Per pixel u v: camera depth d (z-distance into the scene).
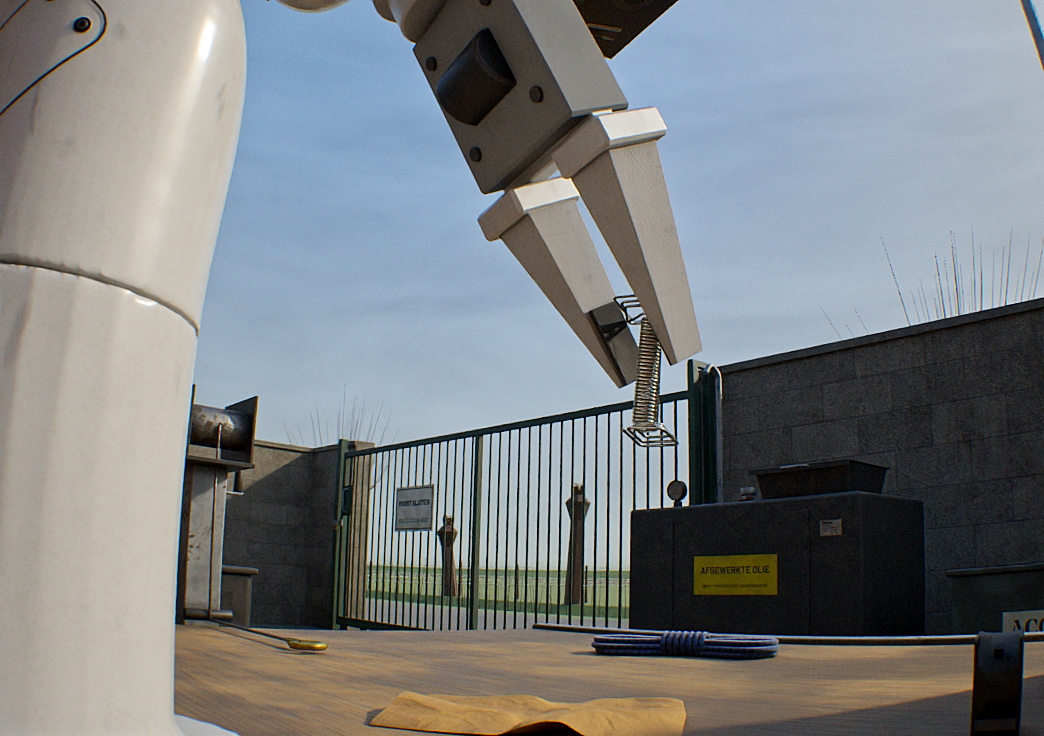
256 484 8.495
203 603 1.539
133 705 0.145
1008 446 3.655
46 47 0.147
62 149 0.146
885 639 1.343
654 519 3.863
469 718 0.667
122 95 0.155
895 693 0.783
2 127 0.142
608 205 0.287
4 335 0.136
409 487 7.255
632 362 0.322
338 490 8.165
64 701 0.130
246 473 8.438
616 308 0.326
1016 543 3.525
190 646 1.098
